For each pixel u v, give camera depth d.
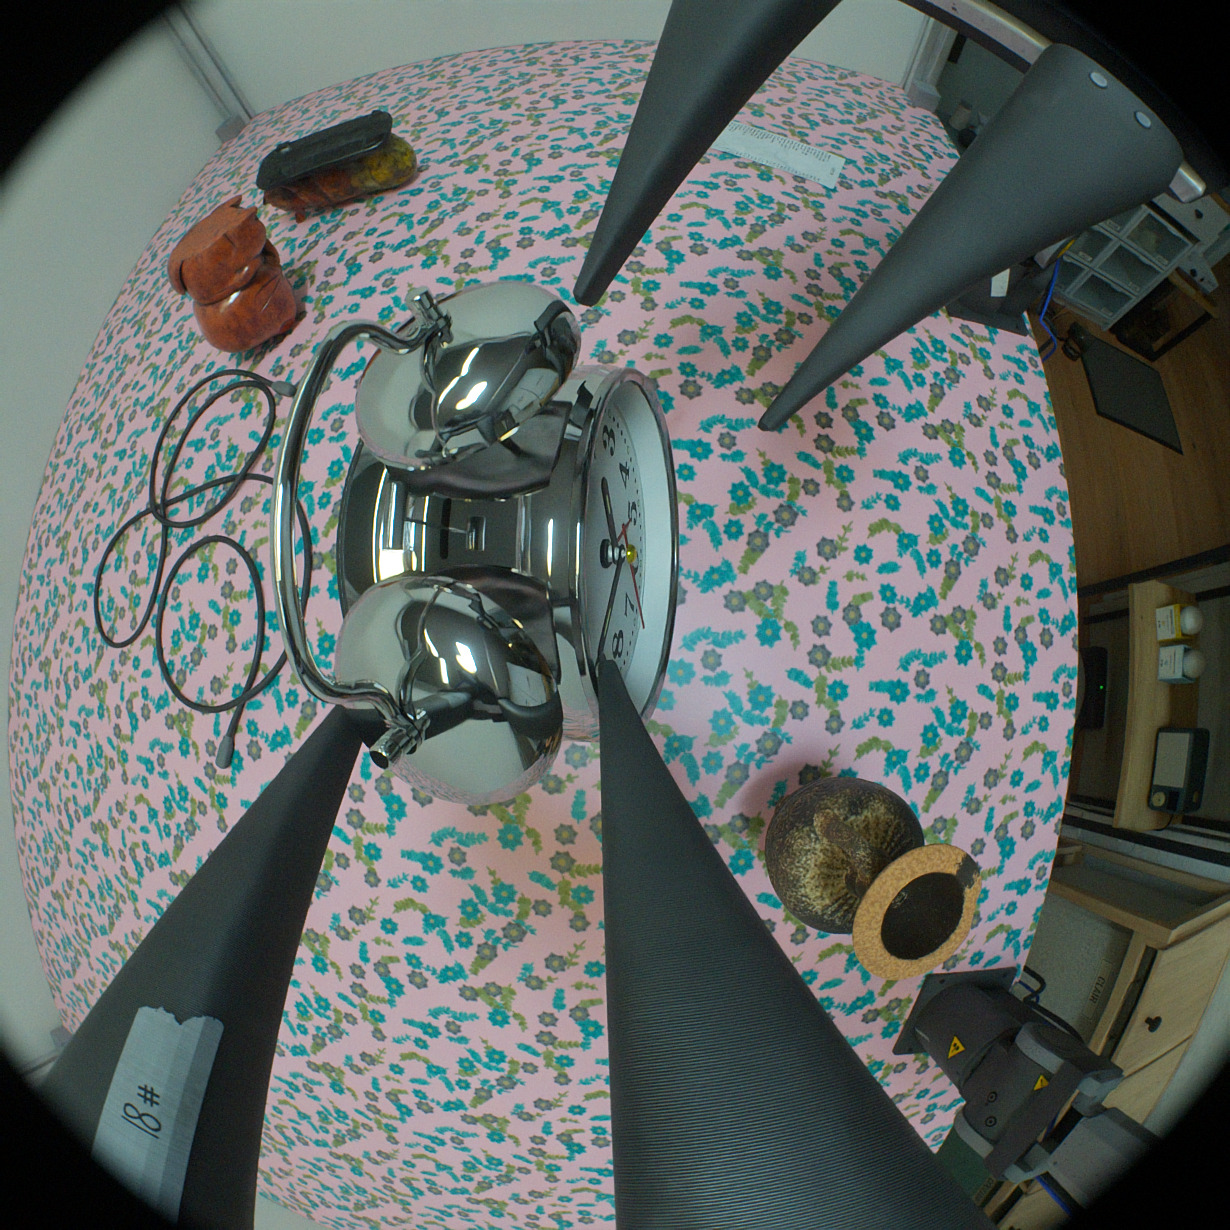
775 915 0.310
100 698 0.351
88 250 0.340
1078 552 1.151
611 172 0.398
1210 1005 0.324
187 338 0.401
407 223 0.400
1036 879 0.299
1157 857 0.672
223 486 0.369
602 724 0.093
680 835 0.068
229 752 0.332
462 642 0.084
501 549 0.101
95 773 0.341
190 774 0.337
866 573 0.338
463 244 0.391
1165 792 0.596
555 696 0.092
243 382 0.377
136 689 0.350
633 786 0.077
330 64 0.431
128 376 0.403
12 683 0.361
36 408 0.355
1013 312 0.351
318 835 0.084
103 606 0.363
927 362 0.358
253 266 0.293
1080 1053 0.147
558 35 0.445
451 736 0.087
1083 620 1.122
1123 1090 0.324
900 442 0.349
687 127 0.080
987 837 0.308
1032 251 0.065
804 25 0.062
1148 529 1.148
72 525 0.380
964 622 0.330
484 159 0.411
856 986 0.298
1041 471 0.342
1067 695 0.318
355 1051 0.301
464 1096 0.294
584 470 0.099
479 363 0.083
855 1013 0.294
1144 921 0.445
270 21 0.295
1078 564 1.147
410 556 0.104
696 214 0.386
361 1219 0.259
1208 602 0.666
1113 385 1.211
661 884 0.061
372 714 0.091
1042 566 0.332
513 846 0.324
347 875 0.324
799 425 0.354
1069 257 1.024
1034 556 0.334
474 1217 0.266
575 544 0.098
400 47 0.433
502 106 0.429
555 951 0.312
